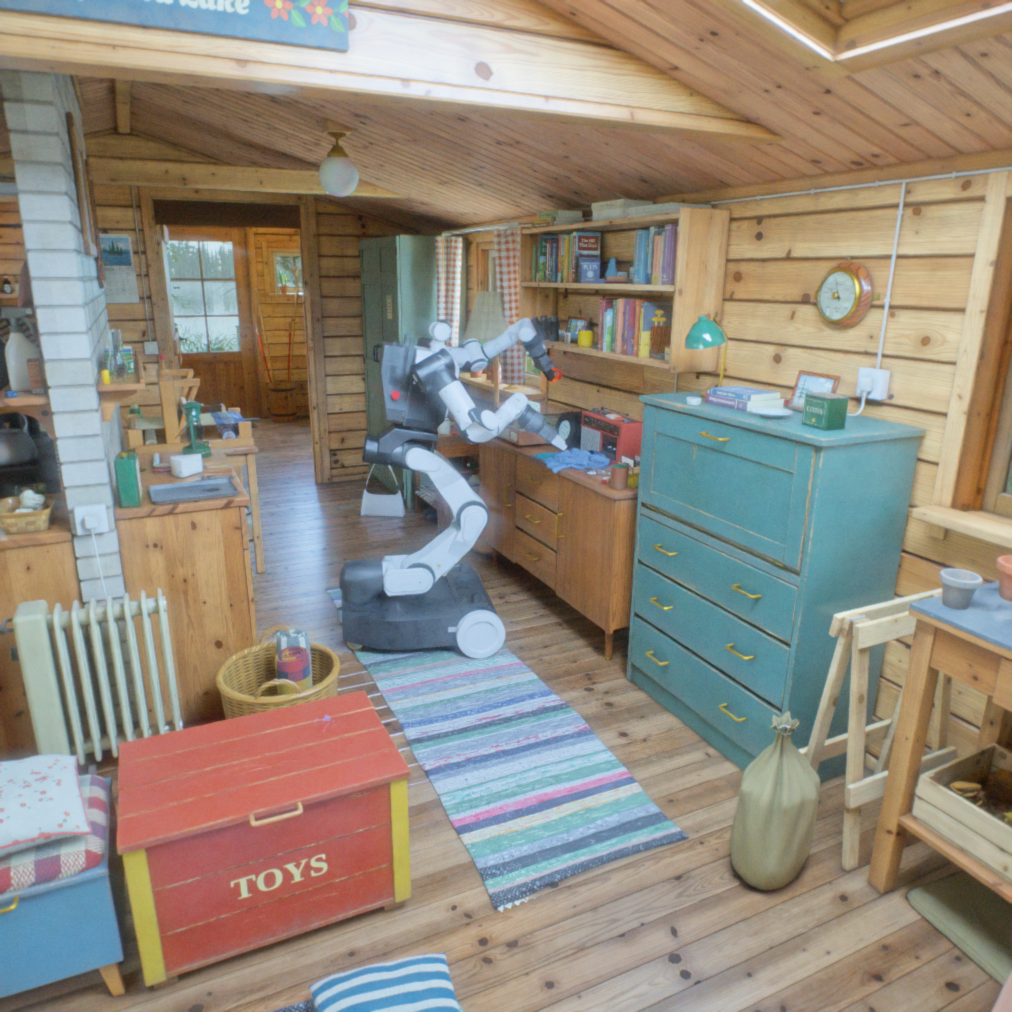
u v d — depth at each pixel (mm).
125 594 2286
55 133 2028
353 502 5306
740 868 1978
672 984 1693
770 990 1680
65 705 2308
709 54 1801
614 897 1935
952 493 2090
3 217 6894
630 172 2856
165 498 2510
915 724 1799
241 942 1716
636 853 2085
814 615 2151
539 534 3463
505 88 1794
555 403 4070
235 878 1666
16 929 1504
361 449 5841
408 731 2630
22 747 2419
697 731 2634
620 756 2510
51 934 1537
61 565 2327
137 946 1774
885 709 2382
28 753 2432
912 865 2044
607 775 2406
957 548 2102
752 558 2273
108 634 2427
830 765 2380
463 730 2639
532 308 3872
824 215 2370
